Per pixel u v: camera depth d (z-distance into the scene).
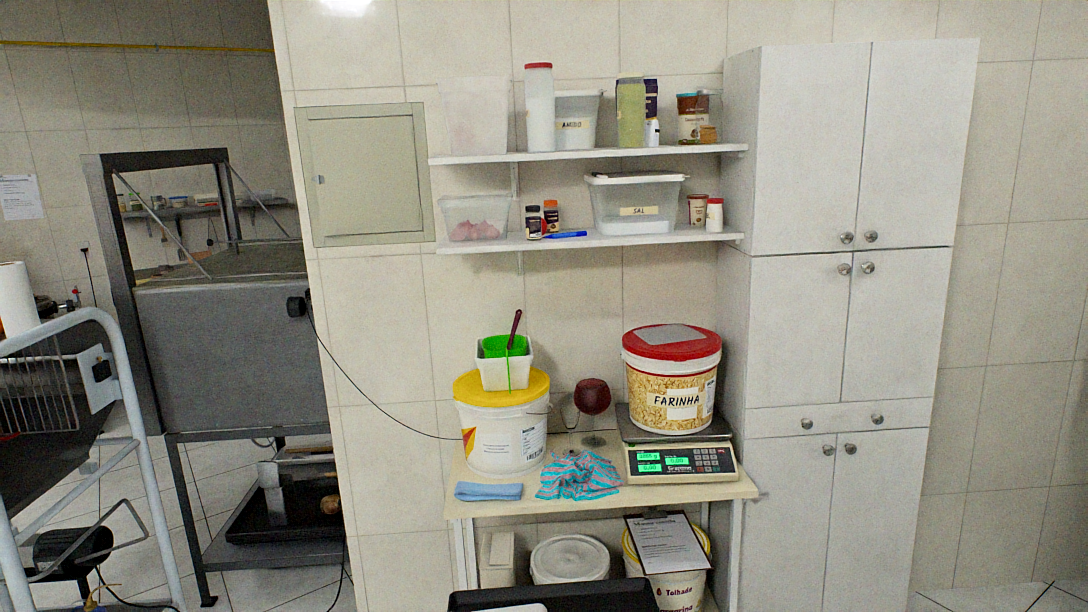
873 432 1.958
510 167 1.980
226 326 2.291
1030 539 2.477
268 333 2.307
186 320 2.277
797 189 1.742
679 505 2.345
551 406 2.066
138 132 4.584
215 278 2.328
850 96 1.684
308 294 2.128
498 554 2.116
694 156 2.008
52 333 1.773
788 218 1.762
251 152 5.028
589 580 2.046
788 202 1.750
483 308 2.101
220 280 2.290
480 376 2.063
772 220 1.761
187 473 3.672
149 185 4.686
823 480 1.993
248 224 5.119
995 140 2.050
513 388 1.932
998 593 2.483
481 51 1.890
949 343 2.233
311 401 2.387
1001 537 2.467
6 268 1.694
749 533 2.030
